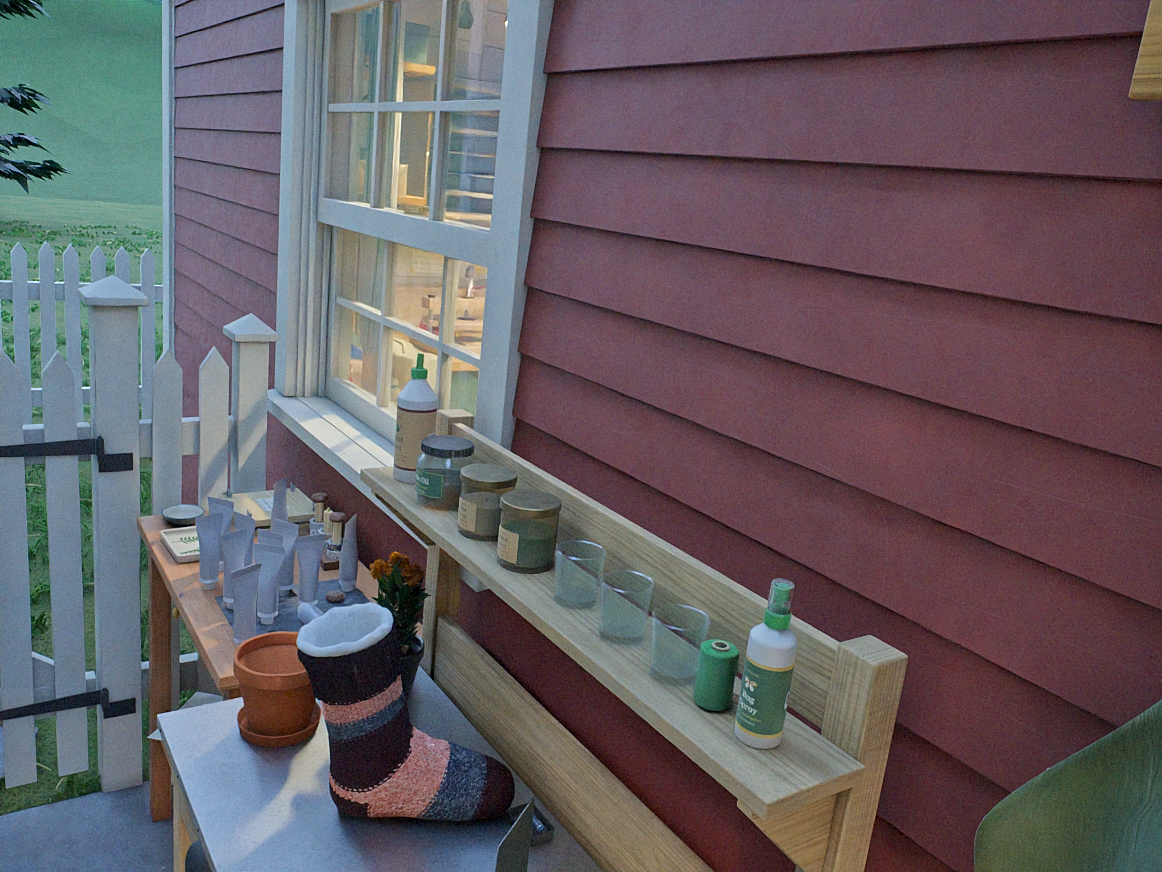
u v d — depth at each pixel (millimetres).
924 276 852
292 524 1779
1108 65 717
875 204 899
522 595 1089
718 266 1086
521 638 1506
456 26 1726
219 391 2248
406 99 3746
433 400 1412
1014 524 793
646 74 1178
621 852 1153
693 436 1136
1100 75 721
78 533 2157
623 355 1240
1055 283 753
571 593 1108
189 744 1338
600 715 1328
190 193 3294
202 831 1171
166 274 3605
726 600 973
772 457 1031
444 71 1736
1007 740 811
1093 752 681
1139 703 716
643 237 1200
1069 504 756
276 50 2413
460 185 4078
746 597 949
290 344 2392
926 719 875
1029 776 794
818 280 964
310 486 2356
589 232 1298
